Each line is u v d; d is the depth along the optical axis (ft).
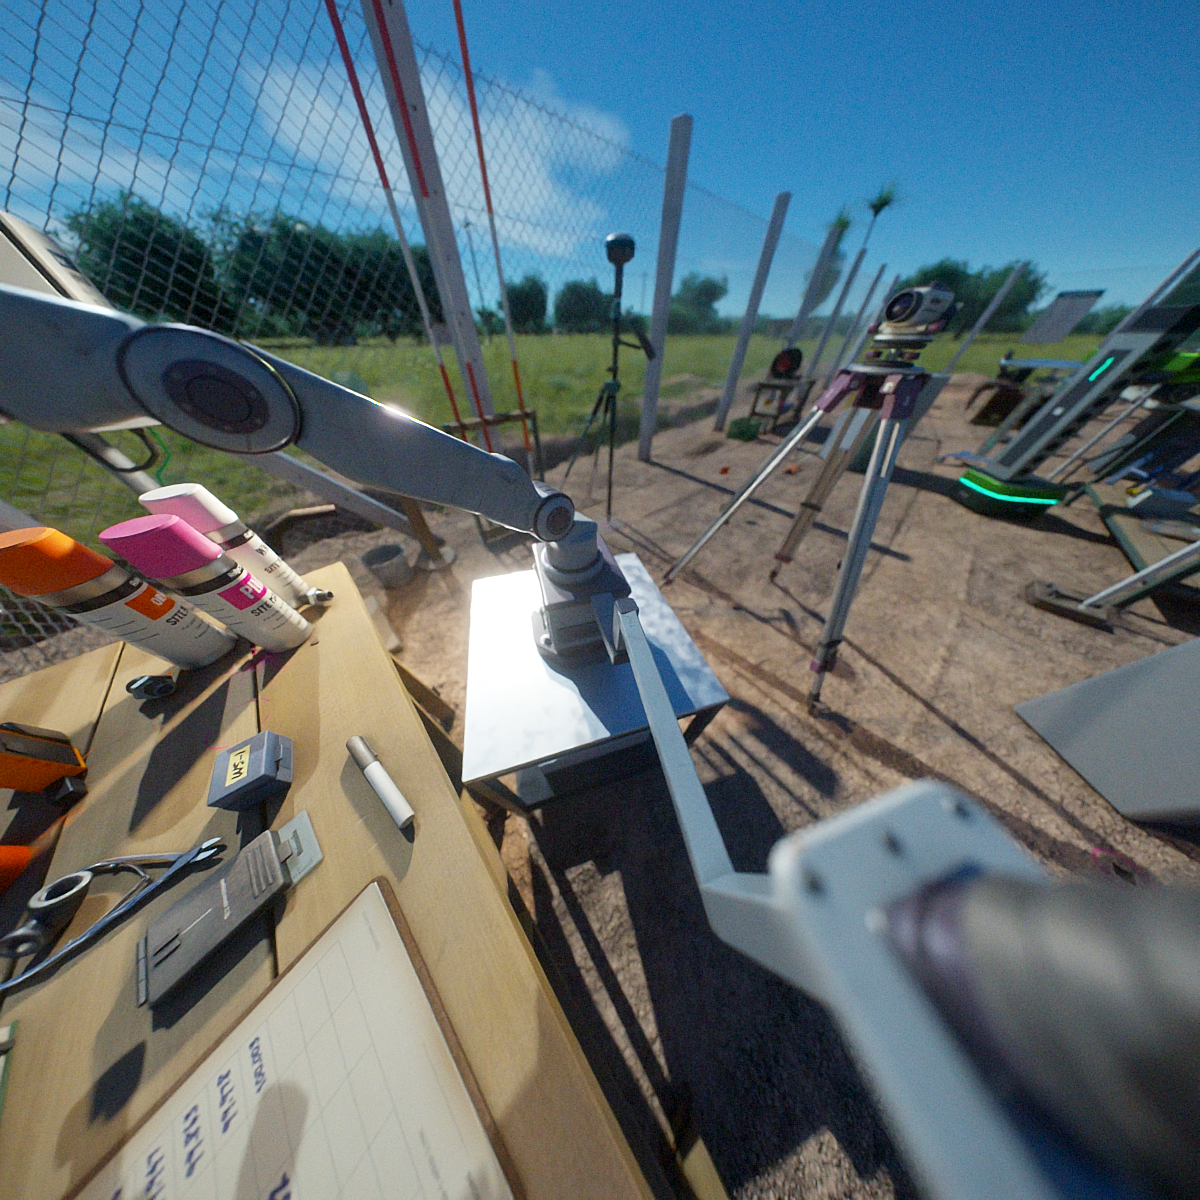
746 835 2.801
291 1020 0.675
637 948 2.291
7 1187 0.552
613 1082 1.392
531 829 2.840
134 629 1.186
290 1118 0.590
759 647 4.462
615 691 1.879
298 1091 0.611
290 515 2.259
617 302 4.343
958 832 0.229
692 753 3.346
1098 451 11.556
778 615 4.961
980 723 3.592
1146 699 2.778
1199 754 2.519
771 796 3.035
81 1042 0.664
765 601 5.218
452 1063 0.634
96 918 0.805
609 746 2.736
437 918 0.803
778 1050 1.965
